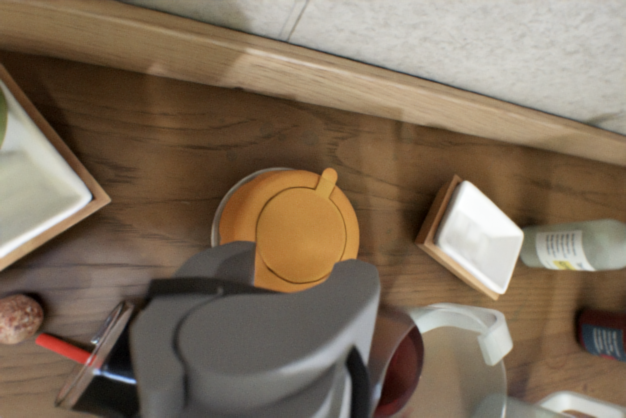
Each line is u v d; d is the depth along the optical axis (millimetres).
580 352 484
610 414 349
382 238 364
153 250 270
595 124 452
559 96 370
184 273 138
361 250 351
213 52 255
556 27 254
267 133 325
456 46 279
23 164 223
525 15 241
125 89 277
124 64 269
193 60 266
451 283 397
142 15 224
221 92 311
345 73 290
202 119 301
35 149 214
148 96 284
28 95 248
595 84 342
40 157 217
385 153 382
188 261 149
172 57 261
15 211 218
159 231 274
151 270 267
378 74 304
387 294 357
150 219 272
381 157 378
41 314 221
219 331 106
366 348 146
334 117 360
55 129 252
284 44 267
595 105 392
